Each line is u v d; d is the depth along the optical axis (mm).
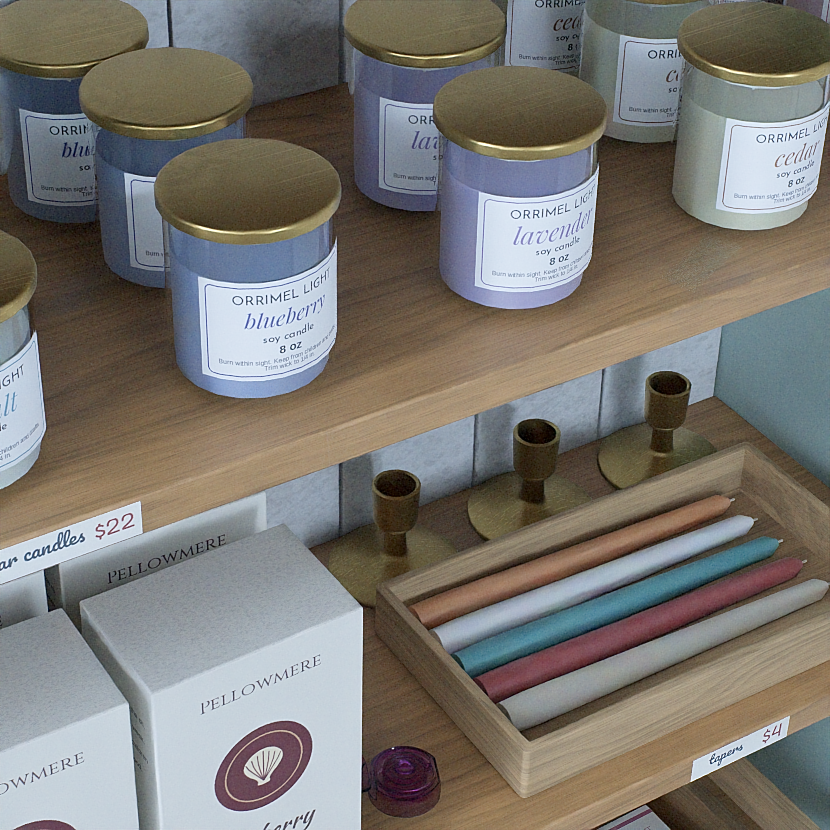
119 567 1109
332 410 959
